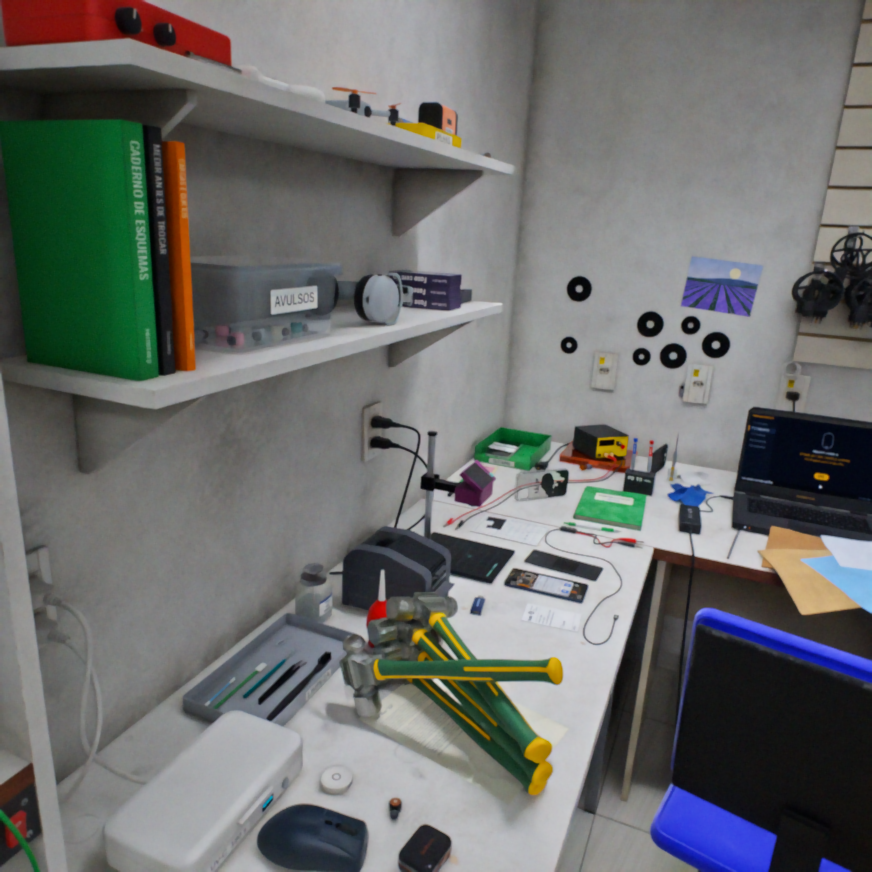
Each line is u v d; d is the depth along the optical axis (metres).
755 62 1.895
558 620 1.289
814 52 1.837
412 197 1.412
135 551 0.927
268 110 0.738
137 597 0.944
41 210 0.641
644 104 2.028
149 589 0.963
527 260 2.277
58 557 0.816
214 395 1.022
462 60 1.635
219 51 0.712
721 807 1.069
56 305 0.663
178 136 0.881
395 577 1.237
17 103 0.686
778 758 0.989
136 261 0.619
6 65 0.591
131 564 0.924
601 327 2.235
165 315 0.660
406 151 1.074
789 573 1.501
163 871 0.715
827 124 1.865
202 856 0.726
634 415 2.263
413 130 1.076
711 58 1.933
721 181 1.998
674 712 2.217
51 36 0.590
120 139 0.585
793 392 2.041
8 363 0.689
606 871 1.650
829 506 1.867
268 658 1.128
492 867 0.784
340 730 0.982
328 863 0.763
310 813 0.790
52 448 0.785
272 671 1.087
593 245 2.183
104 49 0.547
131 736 0.950
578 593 1.378
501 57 1.862
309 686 1.034
